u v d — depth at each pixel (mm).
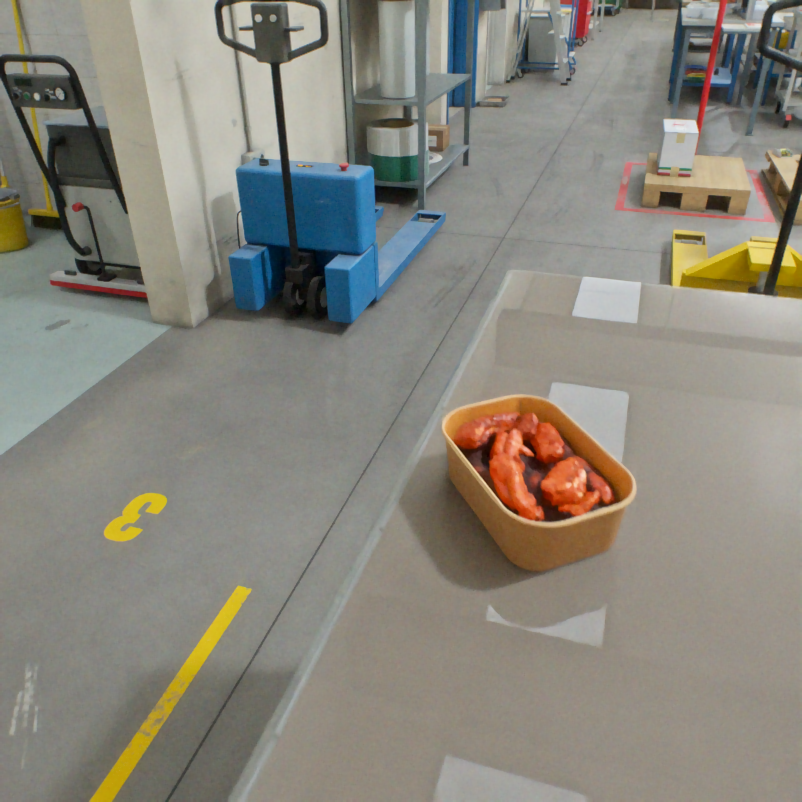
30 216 4375
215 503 2069
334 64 3962
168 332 3009
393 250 3560
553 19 7988
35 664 1607
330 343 2906
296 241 2874
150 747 1435
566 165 5242
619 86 8195
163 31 2566
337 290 2850
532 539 531
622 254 3707
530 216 4253
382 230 4073
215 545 1922
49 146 2979
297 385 2627
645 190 4333
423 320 3076
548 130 6259
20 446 2322
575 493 549
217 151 3007
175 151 2738
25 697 1535
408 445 2300
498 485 566
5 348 2905
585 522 530
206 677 1572
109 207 3127
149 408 2507
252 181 2870
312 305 3008
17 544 1935
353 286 2856
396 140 4247
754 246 2575
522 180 4917
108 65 2528
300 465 2217
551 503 564
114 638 1665
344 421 2422
